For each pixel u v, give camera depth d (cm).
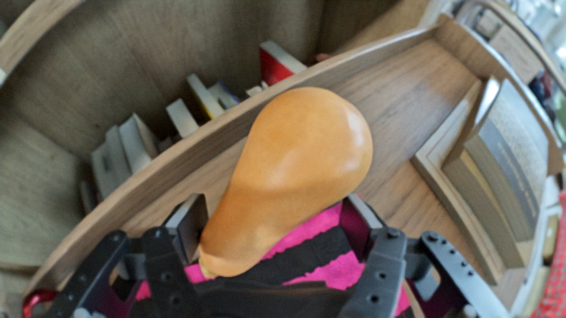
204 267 9.4
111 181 25.2
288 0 39.1
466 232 12.4
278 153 8.6
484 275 11.4
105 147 27.2
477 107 15.5
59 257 7.8
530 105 15.1
